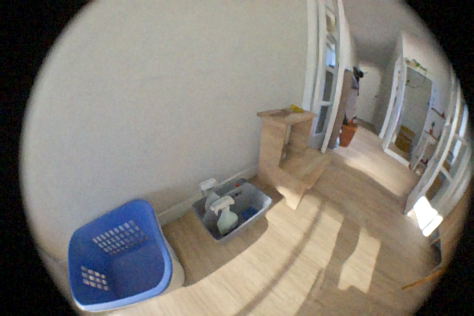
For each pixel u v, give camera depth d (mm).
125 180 381
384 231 473
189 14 229
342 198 777
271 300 325
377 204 675
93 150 242
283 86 762
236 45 428
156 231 311
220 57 423
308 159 740
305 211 716
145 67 267
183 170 574
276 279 408
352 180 932
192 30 284
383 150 1550
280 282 394
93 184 267
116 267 283
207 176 695
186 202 650
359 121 3382
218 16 293
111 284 186
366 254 402
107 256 280
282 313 265
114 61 173
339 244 505
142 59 242
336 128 1250
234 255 510
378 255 362
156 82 323
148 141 403
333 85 975
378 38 890
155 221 339
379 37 830
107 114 245
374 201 706
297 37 599
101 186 299
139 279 293
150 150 423
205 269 439
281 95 792
